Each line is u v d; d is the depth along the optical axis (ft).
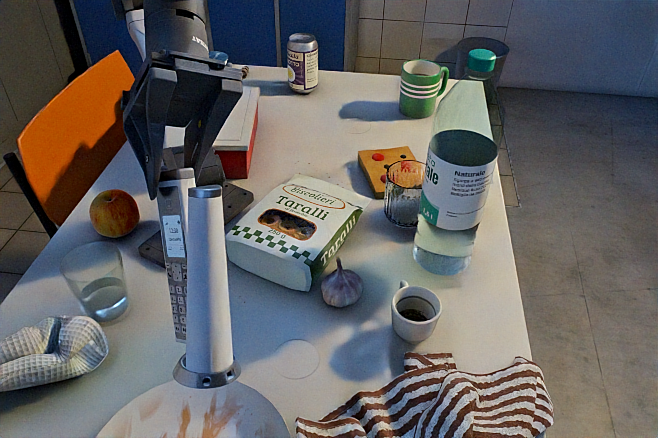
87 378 2.121
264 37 7.549
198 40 1.626
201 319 1.551
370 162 3.136
